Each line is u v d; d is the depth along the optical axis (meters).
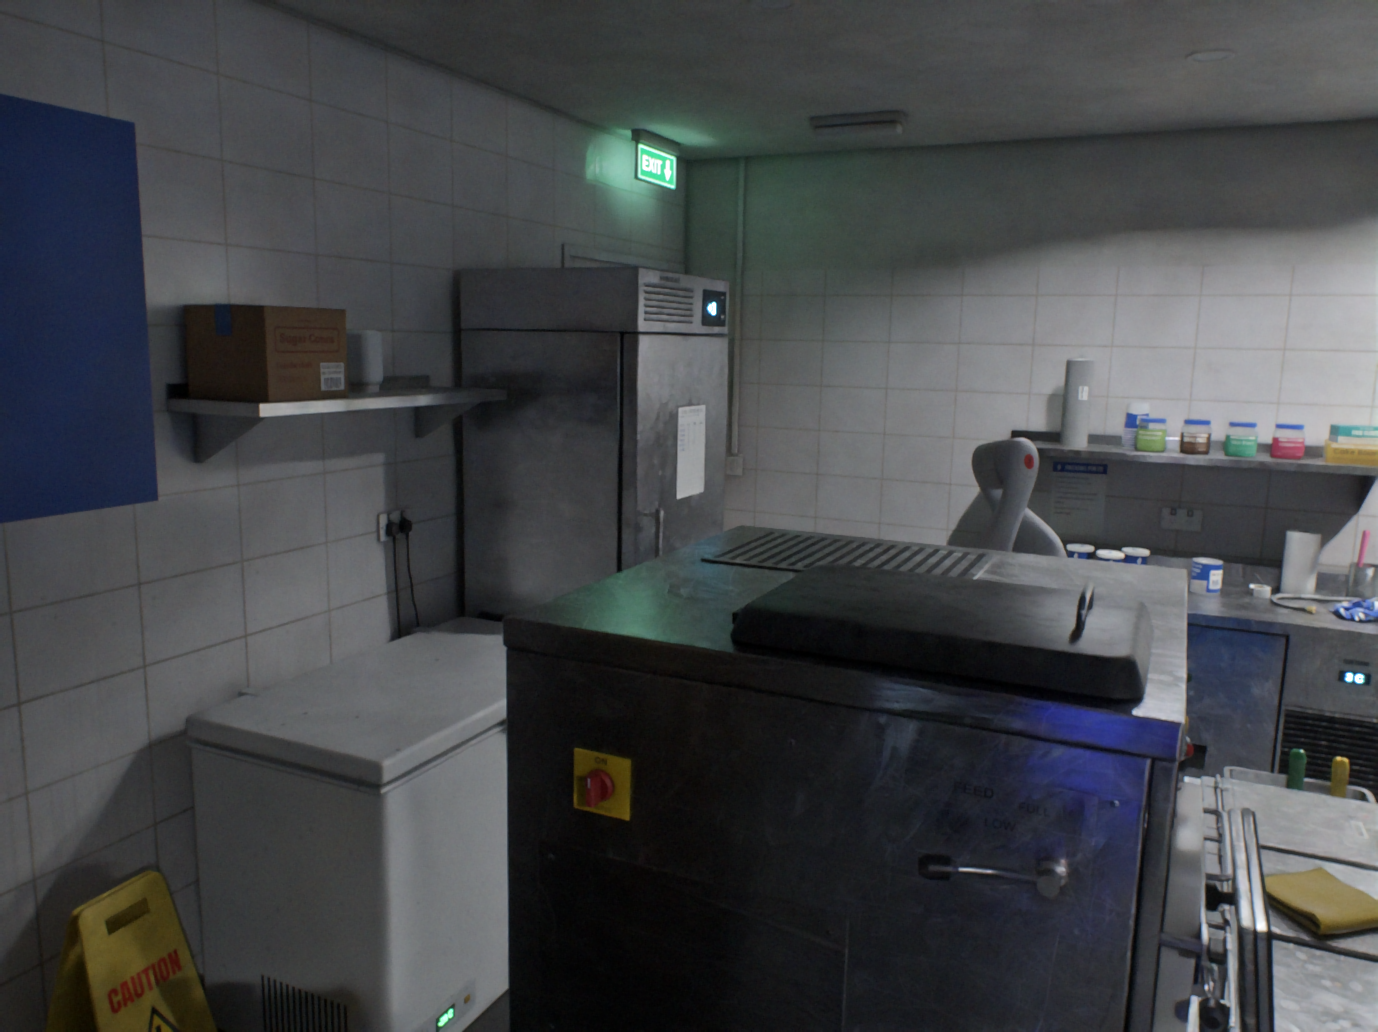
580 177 4.032
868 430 4.652
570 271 3.169
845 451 4.711
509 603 3.442
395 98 3.083
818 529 4.819
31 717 2.251
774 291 4.750
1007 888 1.045
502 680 2.828
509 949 1.341
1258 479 4.019
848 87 3.403
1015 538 1.982
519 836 1.308
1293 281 3.879
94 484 1.968
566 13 2.688
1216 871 1.764
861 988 1.133
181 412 2.520
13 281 1.800
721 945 1.200
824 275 4.640
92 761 2.390
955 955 1.081
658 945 1.237
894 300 4.522
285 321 2.424
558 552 3.330
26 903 2.278
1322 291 3.844
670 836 1.212
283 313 2.415
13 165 1.783
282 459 2.817
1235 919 1.048
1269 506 4.016
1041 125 3.925
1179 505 4.151
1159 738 0.963
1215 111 3.639
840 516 4.764
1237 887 1.072
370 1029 2.395
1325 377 3.878
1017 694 1.021
